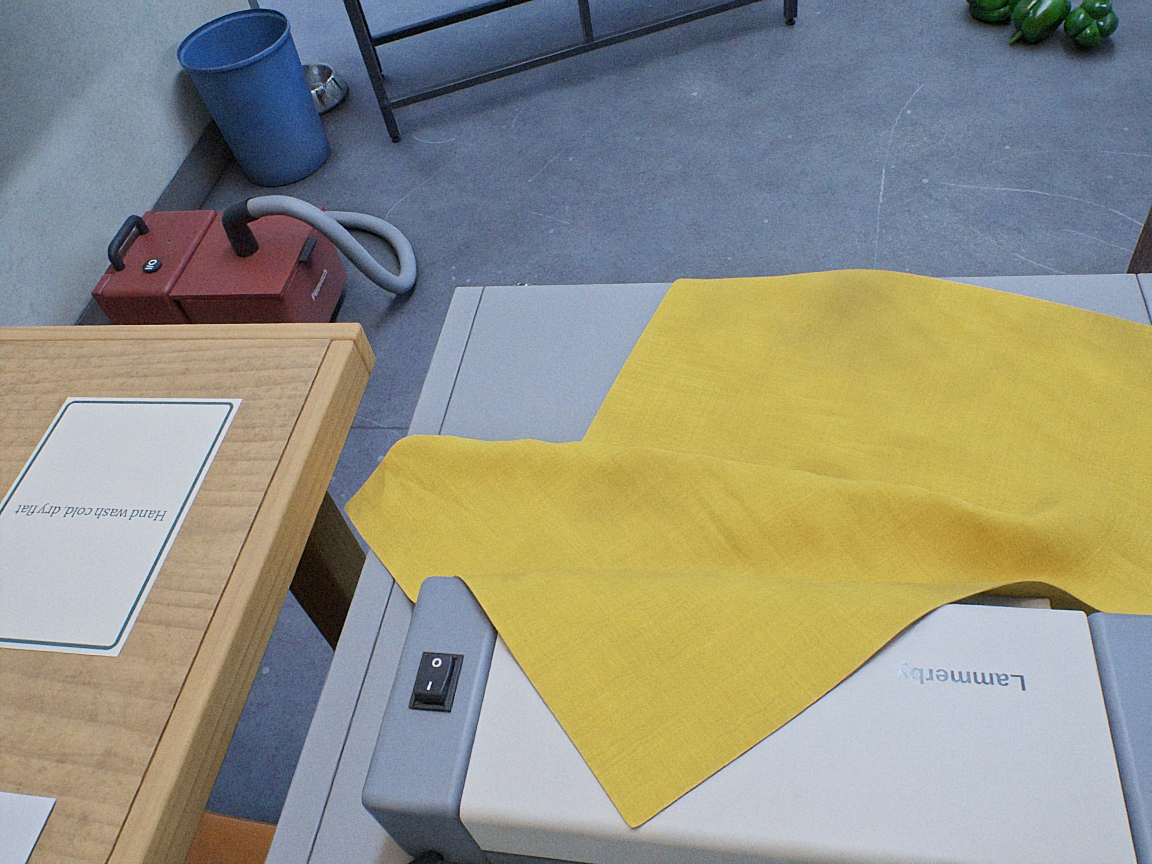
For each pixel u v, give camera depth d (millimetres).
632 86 2166
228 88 1951
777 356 605
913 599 405
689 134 2009
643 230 1832
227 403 590
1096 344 568
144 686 471
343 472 1565
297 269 1640
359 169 2138
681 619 414
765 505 519
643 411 595
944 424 549
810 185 1834
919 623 397
